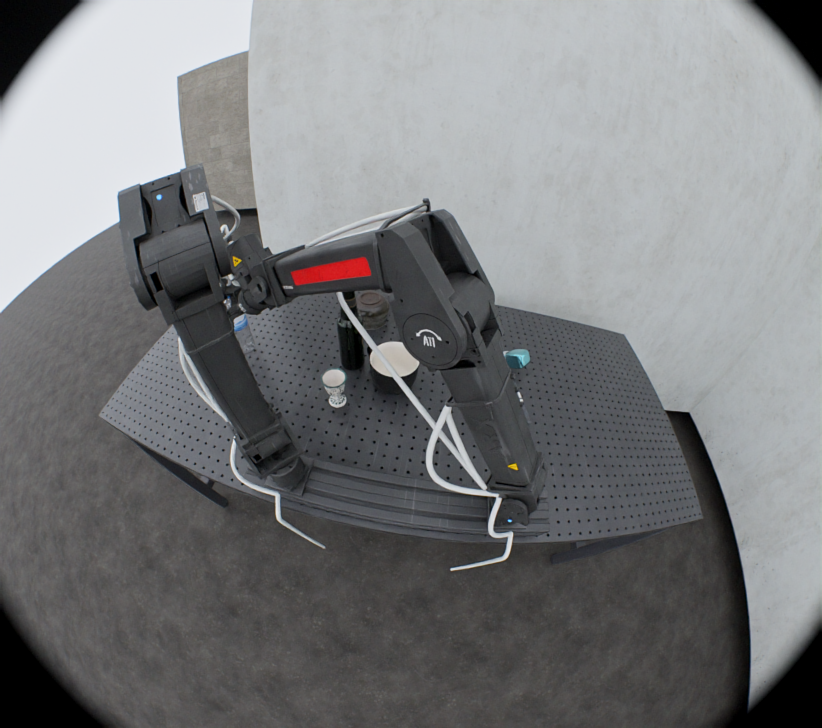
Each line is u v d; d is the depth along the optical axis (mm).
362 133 696
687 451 1401
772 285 680
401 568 932
